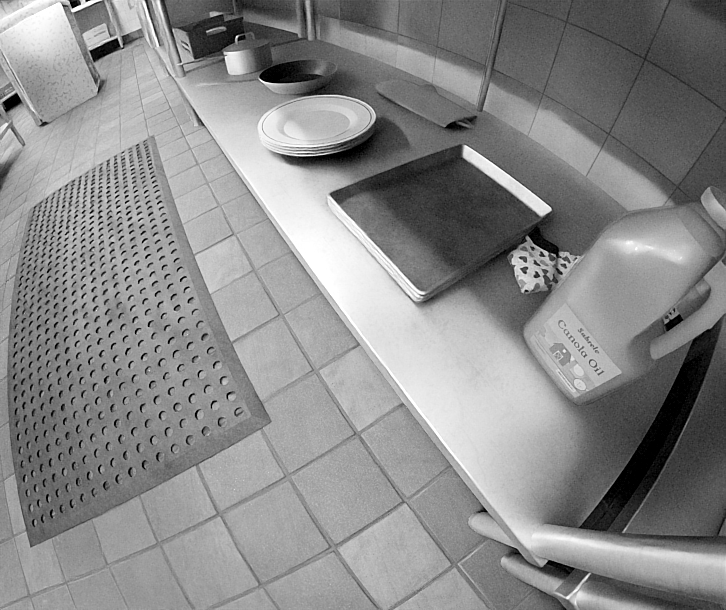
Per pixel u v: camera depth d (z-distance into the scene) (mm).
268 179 590
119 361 639
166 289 747
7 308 722
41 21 1071
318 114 687
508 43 623
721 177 363
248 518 490
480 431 347
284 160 624
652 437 536
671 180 471
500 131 712
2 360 621
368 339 412
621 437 328
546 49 552
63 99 1623
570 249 499
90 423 560
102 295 739
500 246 441
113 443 537
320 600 413
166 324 694
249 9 1660
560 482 307
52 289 753
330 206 506
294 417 596
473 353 400
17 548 363
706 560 80
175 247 823
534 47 574
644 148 493
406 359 397
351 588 426
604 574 157
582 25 442
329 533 481
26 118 1986
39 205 1008
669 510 262
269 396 619
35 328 678
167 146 1153
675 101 375
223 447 557
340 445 570
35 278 779
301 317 714
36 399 567
